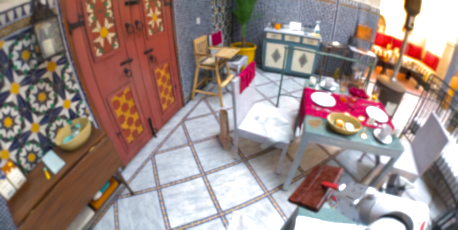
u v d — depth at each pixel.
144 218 1.240
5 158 0.517
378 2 2.545
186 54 2.391
